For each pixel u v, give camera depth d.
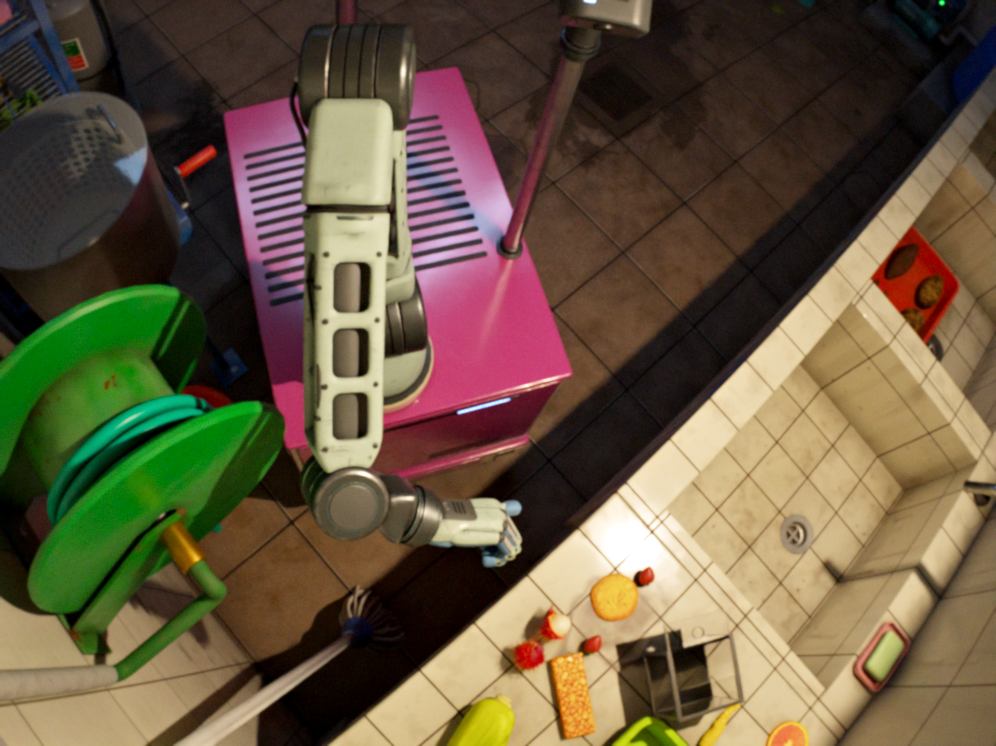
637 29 0.730
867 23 2.744
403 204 0.877
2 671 0.438
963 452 1.207
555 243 2.143
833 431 1.448
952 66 2.493
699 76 2.463
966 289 1.642
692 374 2.068
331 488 0.701
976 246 1.548
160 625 1.175
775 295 2.196
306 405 0.741
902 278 1.607
